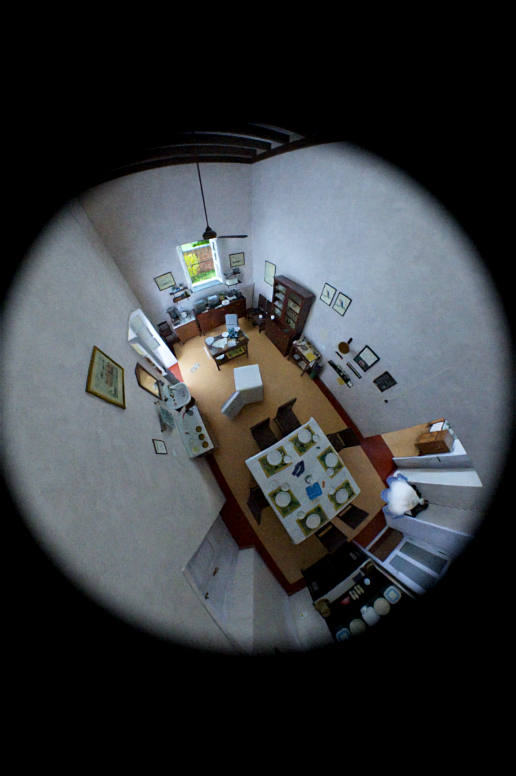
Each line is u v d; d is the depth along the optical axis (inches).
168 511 39.80
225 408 103.69
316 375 141.72
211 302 150.00
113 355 51.46
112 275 66.18
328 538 64.10
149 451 50.63
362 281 60.68
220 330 185.15
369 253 47.76
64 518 11.09
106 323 51.26
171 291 125.23
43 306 18.08
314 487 80.06
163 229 73.90
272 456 90.16
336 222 49.70
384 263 44.72
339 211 43.98
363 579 42.59
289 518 71.90
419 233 24.54
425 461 72.92
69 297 28.35
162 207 59.45
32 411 13.24
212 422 130.63
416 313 43.92
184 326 153.71
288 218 70.48
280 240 90.58
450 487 43.37
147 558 20.47
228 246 113.59
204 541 57.49
